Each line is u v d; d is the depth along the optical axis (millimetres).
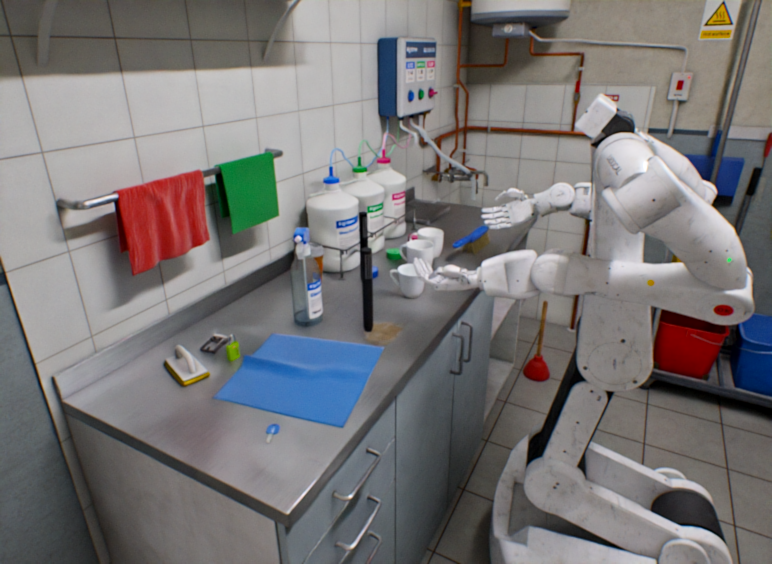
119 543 1172
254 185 1351
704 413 2322
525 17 2193
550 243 2948
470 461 2072
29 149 923
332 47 1683
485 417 2146
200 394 1064
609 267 988
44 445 1055
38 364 1006
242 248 1470
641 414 2323
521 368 2676
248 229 1478
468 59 2820
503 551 1297
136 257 1074
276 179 1549
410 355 1188
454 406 1587
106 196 999
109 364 1135
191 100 1219
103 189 1062
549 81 2658
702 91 2355
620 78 2497
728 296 872
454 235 1967
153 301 1225
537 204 1578
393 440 1163
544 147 2778
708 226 816
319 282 1293
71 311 1047
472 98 2876
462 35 2684
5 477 997
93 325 1097
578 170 2733
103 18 999
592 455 1412
